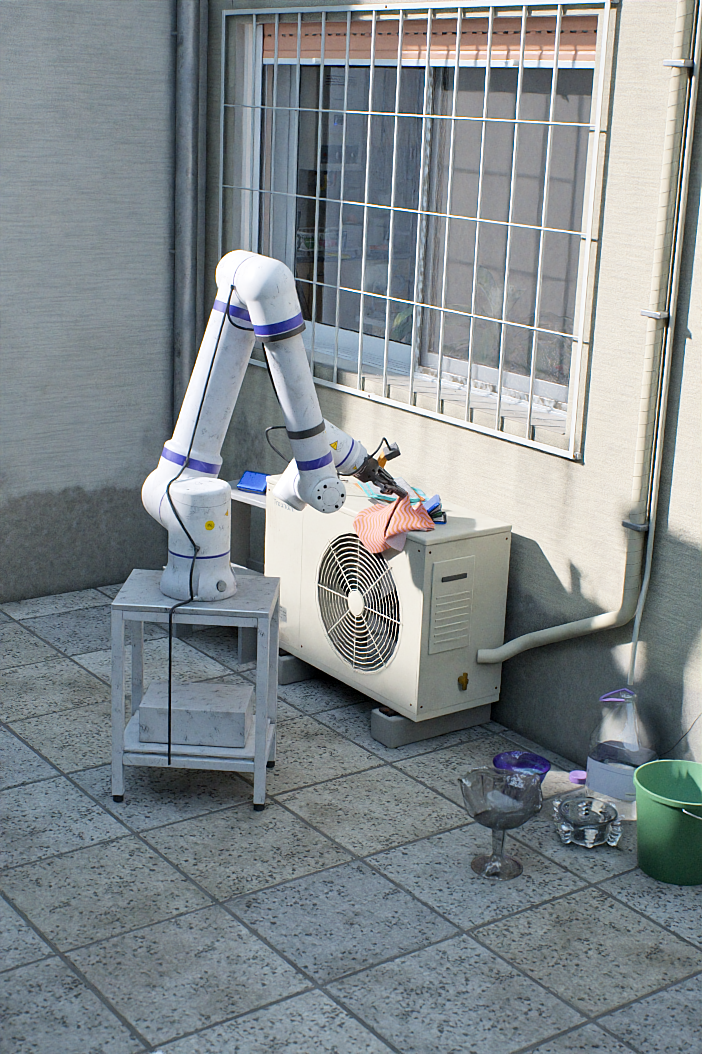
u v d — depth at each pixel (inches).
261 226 214.40
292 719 178.26
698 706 153.81
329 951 130.43
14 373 206.96
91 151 205.76
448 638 168.35
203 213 218.20
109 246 210.74
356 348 207.52
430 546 163.80
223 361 154.53
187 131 209.91
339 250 192.37
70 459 215.16
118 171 208.81
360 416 194.18
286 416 154.84
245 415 216.54
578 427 162.57
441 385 189.24
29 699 181.12
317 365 200.40
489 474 175.30
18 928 132.04
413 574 165.79
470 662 171.68
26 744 169.03
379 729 172.52
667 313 148.78
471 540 167.18
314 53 198.06
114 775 155.01
